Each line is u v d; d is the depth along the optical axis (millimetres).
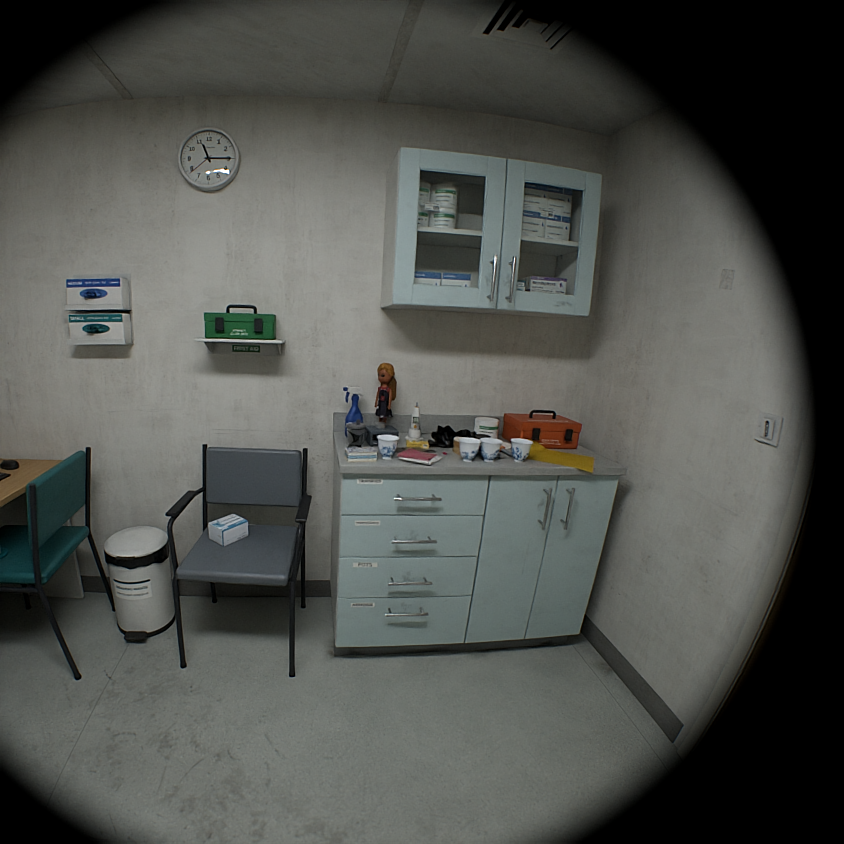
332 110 1576
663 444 1446
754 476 1065
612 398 1738
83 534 1736
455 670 1660
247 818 1054
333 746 1311
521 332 1854
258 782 1170
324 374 1849
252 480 1816
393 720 1420
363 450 1486
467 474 1462
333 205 1674
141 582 1704
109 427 1851
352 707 1474
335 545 1745
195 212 1647
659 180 1387
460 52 1204
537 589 1634
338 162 1631
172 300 1731
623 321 1659
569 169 1427
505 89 1403
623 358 1666
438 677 1623
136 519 1971
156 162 1585
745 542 1081
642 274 1533
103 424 1845
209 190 1622
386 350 1839
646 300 1520
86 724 1304
